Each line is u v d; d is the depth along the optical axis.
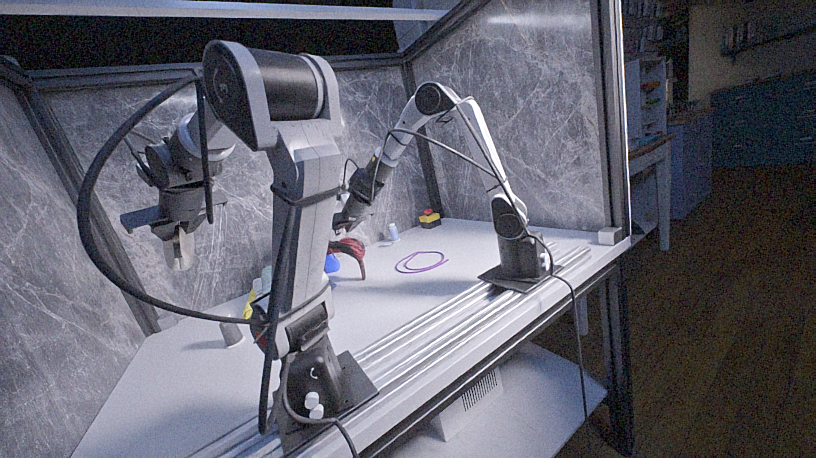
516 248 0.581
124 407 0.559
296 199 0.254
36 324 0.501
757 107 3.210
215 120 0.289
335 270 1.021
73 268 0.658
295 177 0.241
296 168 0.237
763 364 1.098
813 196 2.292
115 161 0.822
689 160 2.460
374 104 1.207
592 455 0.944
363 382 0.419
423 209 1.384
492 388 0.943
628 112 2.067
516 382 1.002
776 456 0.832
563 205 0.872
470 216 1.244
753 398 0.993
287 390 0.353
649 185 2.513
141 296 0.217
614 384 0.872
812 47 3.139
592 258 0.680
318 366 0.358
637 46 2.561
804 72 2.892
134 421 0.512
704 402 1.018
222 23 2.450
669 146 1.861
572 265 0.646
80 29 2.102
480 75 0.967
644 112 2.188
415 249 1.052
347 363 0.462
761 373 1.067
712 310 1.413
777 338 1.187
